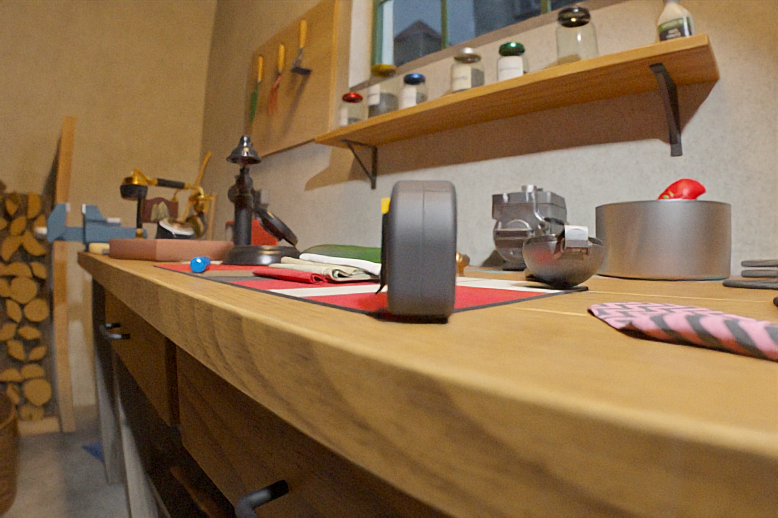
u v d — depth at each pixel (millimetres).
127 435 915
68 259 1980
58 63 1906
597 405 92
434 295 198
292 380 190
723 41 599
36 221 1600
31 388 1554
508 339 170
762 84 557
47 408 1634
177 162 2399
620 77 658
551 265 351
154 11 2250
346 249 649
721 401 85
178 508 802
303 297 283
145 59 2237
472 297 302
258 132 1839
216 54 2405
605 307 243
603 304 259
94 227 1192
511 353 146
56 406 1800
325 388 170
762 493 62
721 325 131
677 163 670
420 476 130
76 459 1441
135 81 2205
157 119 2307
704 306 250
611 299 304
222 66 2304
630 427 84
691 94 647
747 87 575
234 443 310
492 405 112
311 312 236
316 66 1511
